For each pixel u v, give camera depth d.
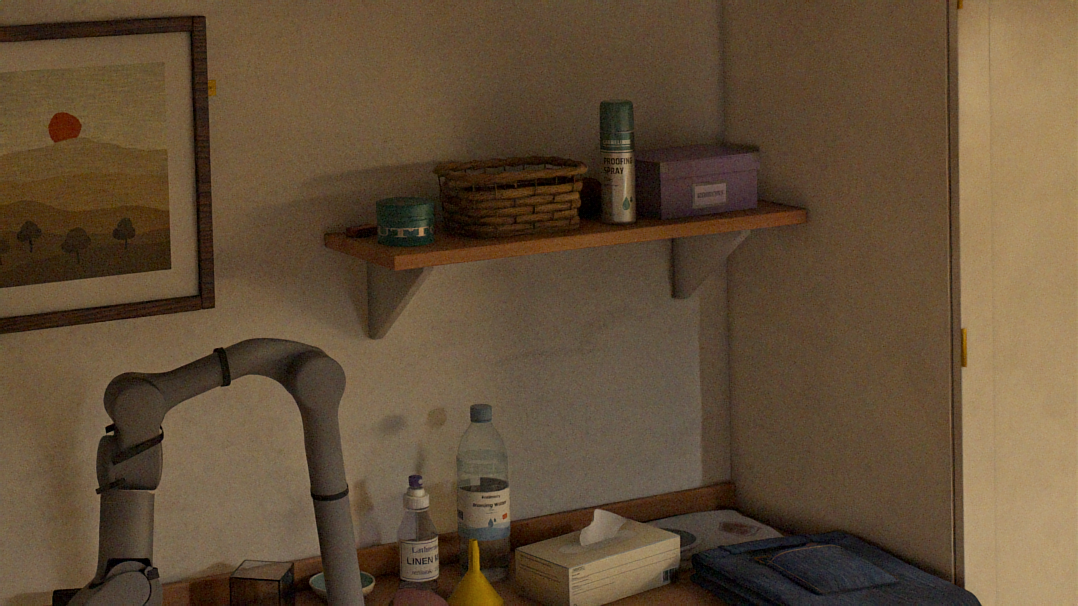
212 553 3.021
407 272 2.982
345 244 3.005
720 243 3.226
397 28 3.116
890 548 3.045
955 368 2.903
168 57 2.942
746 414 3.350
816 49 3.139
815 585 2.850
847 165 3.087
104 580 2.360
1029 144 2.936
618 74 3.292
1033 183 2.942
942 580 2.867
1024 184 2.935
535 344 3.246
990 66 2.898
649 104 3.320
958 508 2.913
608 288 3.300
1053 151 2.956
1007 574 2.952
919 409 2.971
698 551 3.117
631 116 3.068
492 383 3.215
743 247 3.333
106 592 2.343
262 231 3.033
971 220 2.887
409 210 2.932
